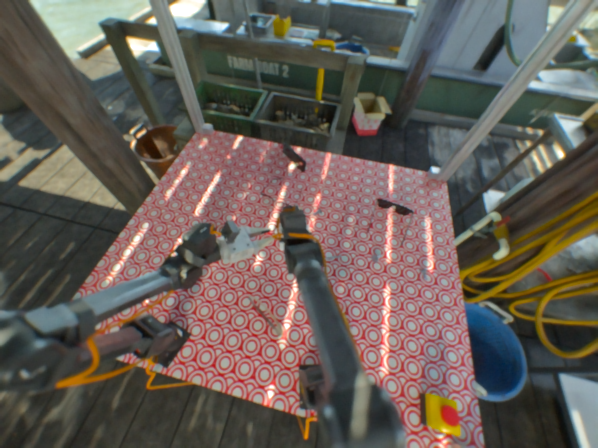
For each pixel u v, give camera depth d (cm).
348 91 141.1
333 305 37.3
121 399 128.8
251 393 61.8
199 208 92.7
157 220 89.1
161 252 82.2
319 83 156.7
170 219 89.5
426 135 262.6
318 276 42.2
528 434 127.3
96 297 38.9
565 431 128.5
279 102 152.7
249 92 152.1
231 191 97.9
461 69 260.0
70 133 116.1
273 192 98.4
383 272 81.3
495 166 239.7
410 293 77.7
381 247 86.4
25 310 151.1
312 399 47.3
